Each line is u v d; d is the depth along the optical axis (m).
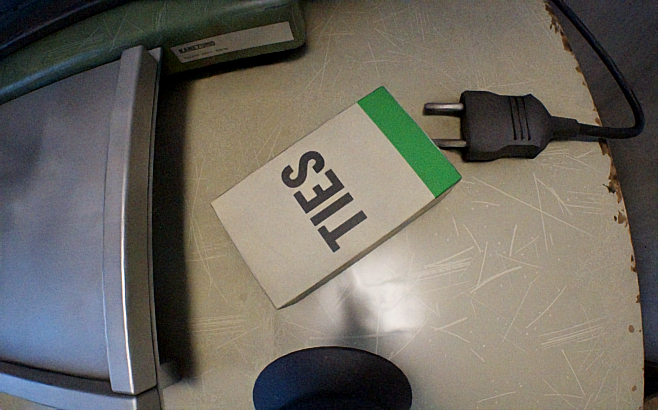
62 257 0.135
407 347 0.147
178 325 0.162
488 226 0.156
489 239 0.154
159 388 0.117
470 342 0.144
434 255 0.156
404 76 0.180
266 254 0.130
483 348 0.142
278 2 0.144
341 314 0.155
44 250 0.138
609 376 0.127
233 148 0.182
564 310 0.140
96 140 0.148
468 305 0.148
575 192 0.153
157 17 0.150
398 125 0.136
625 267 0.140
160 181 0.182
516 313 0.144
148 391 0.110
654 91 0.490
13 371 0.111
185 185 0.180
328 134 0.139
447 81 0.176
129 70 0.135
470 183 0.162
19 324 0.130
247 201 0.136
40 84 0.163
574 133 0.148
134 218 0.124
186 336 0.160
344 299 0.156
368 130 0.137
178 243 0.172
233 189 0.138
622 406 0.121
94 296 0.129
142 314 0.118
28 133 0.157
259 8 0.146
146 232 0.131
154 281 0.169
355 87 0.182
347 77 0.184
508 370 0.137
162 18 0.149
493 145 0.149
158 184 0.182
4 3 0.257
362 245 0.127
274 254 0.130
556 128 0.148
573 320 0.138
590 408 0.124
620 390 0.124
